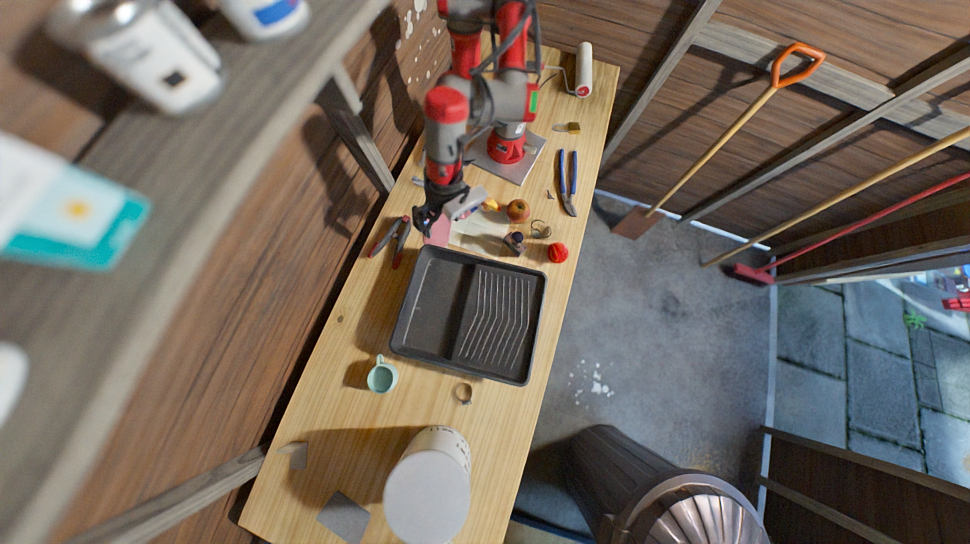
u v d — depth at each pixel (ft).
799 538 3.360
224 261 1.288
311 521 1.721
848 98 2.471
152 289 0.525
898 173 2.987
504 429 1.945
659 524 2.153
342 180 2.002
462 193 1.502
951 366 4.805
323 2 0.822
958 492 2.269
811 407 4.548
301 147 1.534
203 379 1.342
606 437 3.865
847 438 4.387
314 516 1.731
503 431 1.941
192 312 1.194
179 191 0.598
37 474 0.410
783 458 3.985
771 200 4.261
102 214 0.494
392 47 2.011
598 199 5.747
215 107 0.678
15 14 0.521
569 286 2.284
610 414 4.490
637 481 2.672
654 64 3.077
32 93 0.572
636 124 3.940
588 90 2.820
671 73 3.098
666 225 5.608
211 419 1.453
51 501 0.414
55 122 0.622
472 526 1.750
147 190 0.597
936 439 4.368
